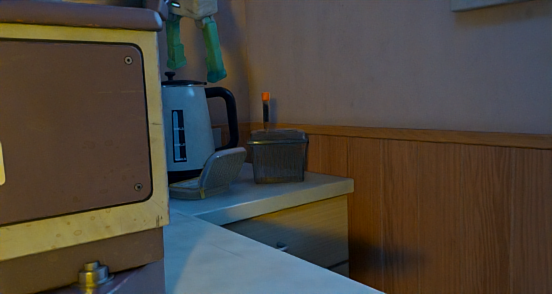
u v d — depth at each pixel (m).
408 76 1.091
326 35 1.260
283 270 0.447
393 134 1.123
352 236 1.257
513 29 0.918
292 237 0.981
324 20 1.259
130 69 0.313
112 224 0.317
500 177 0.956
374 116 1.172
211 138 1.107
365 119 1.194
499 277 0.981
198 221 0.624
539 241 0.916
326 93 1.281
